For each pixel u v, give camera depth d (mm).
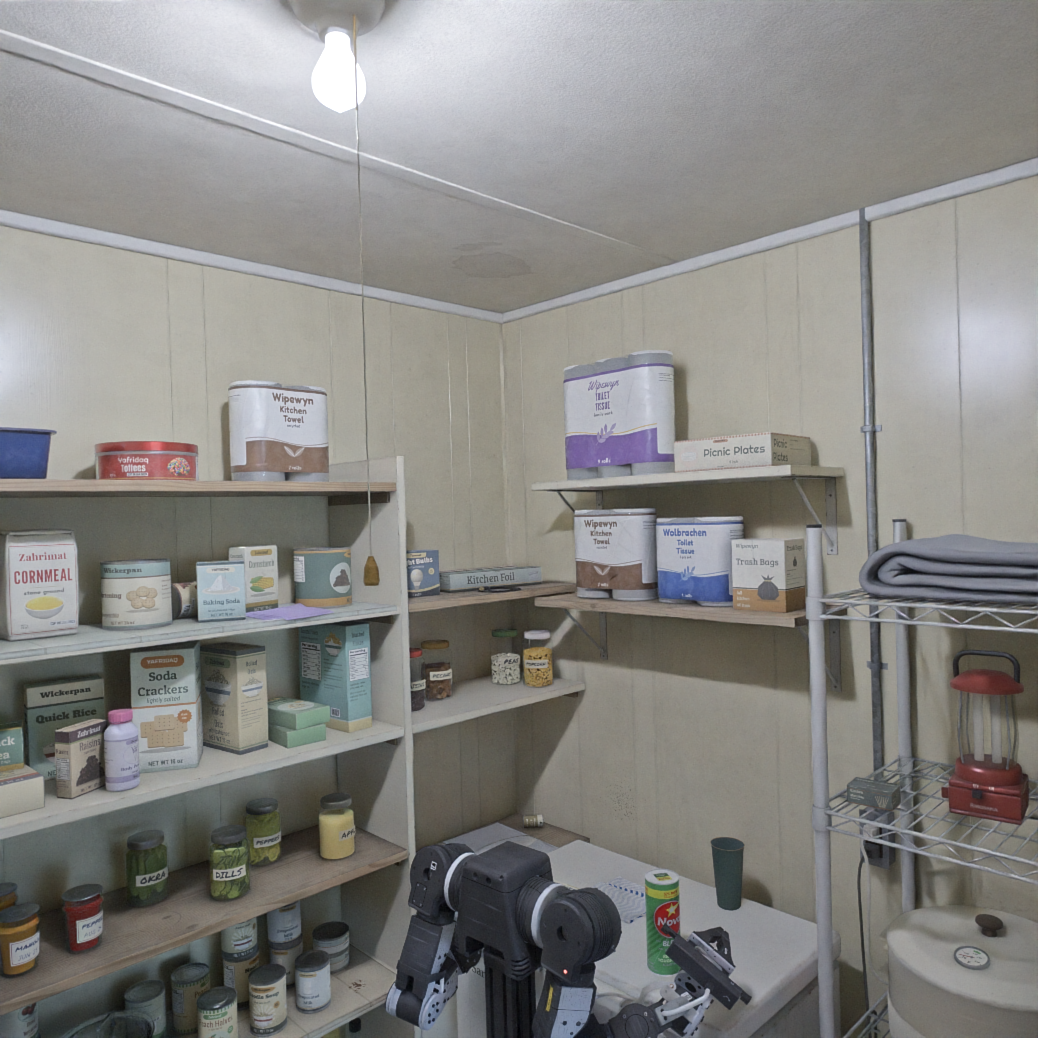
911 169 1515
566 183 1533
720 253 1942
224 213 1631
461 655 2383
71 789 1427
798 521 1838
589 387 2054
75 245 1677
